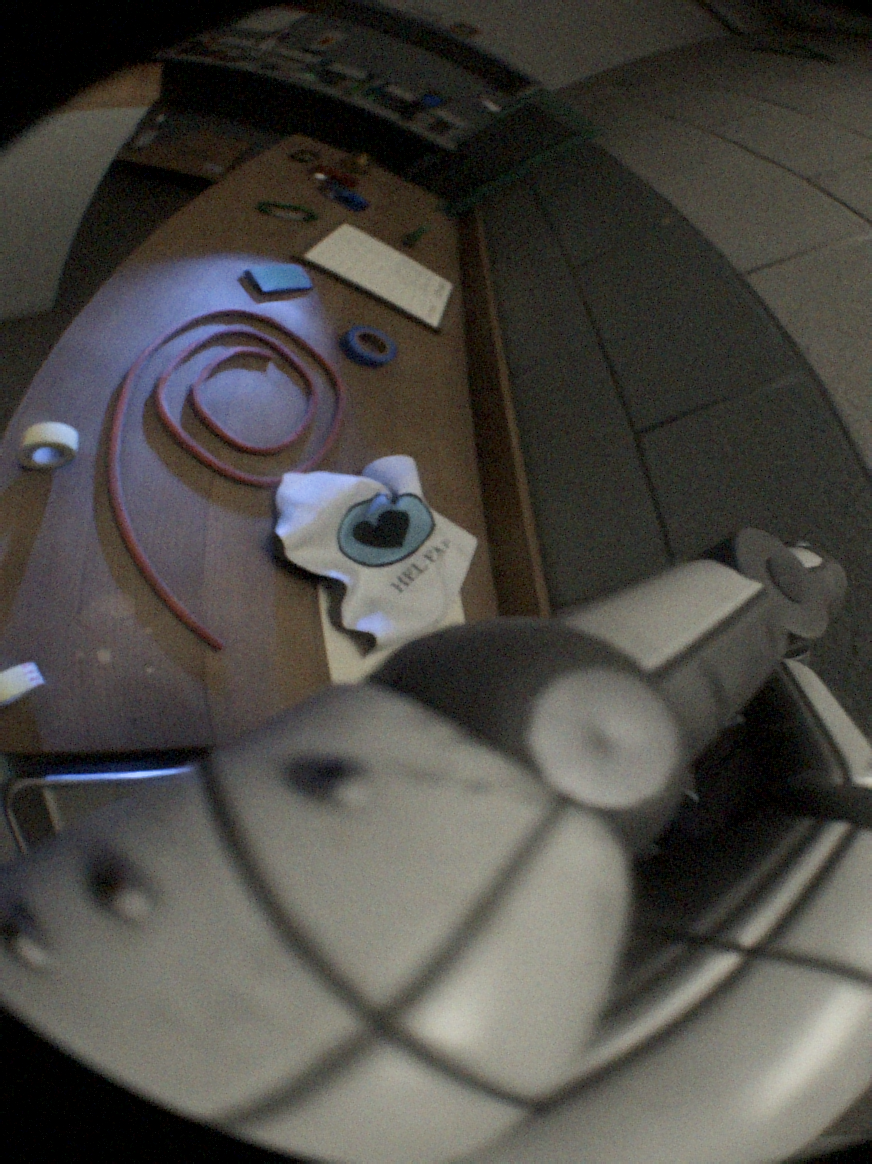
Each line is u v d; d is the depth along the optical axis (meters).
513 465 0.607
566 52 0.555
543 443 0.610
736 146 0.420
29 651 0.186
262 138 0.813
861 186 0.311
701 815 0.084
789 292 0.405
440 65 0.588
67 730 0.193
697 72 0.431
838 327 0.374
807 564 0.079
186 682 0.287
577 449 0.573
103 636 0.241
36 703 0.179
